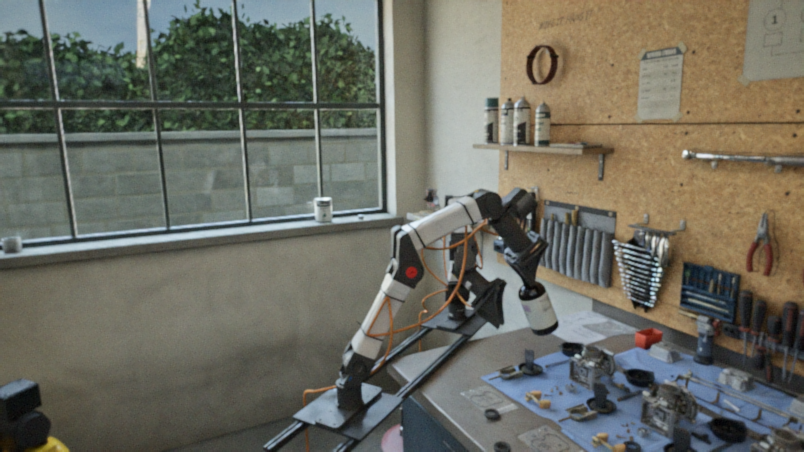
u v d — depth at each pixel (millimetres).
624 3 1683
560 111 1984
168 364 2560
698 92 1492
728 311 1470
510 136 2136
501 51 2263
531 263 1307
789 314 1299
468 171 2649
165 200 2545
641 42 1642
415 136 2983
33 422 1842
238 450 2609
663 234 1564
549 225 2060
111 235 2458
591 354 1393
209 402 2685
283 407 2882
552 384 1419
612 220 1811
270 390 2829
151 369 2527
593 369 1364
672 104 1566
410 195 3031
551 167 2058
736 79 1395
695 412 1202
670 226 1615
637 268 1736
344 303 2949
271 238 2664
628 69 1694
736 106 1402
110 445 2498
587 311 1962
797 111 1272
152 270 2456
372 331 1222
